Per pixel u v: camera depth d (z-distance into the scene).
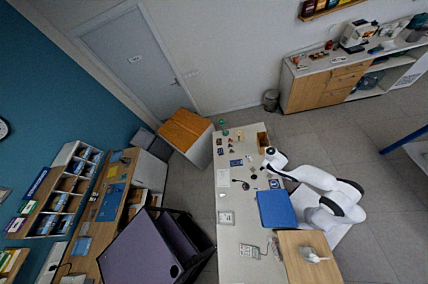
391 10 1.602
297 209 1.238
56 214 1.226
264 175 1.388
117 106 2.327
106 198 1.658
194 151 1.963
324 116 2.288
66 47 1.737
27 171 1.247
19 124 1.252
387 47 1.542
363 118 2.084
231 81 2.364
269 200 1.006
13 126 1.216
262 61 2.080
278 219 0.932
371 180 1.679
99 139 1.931
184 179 2.466
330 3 1.450
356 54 1.653
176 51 1.930
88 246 1.392
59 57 1.645
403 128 1.860
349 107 2.239
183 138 1.948
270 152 1.011
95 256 1.330
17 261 0.960
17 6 1.377
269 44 1.881
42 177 1.322
